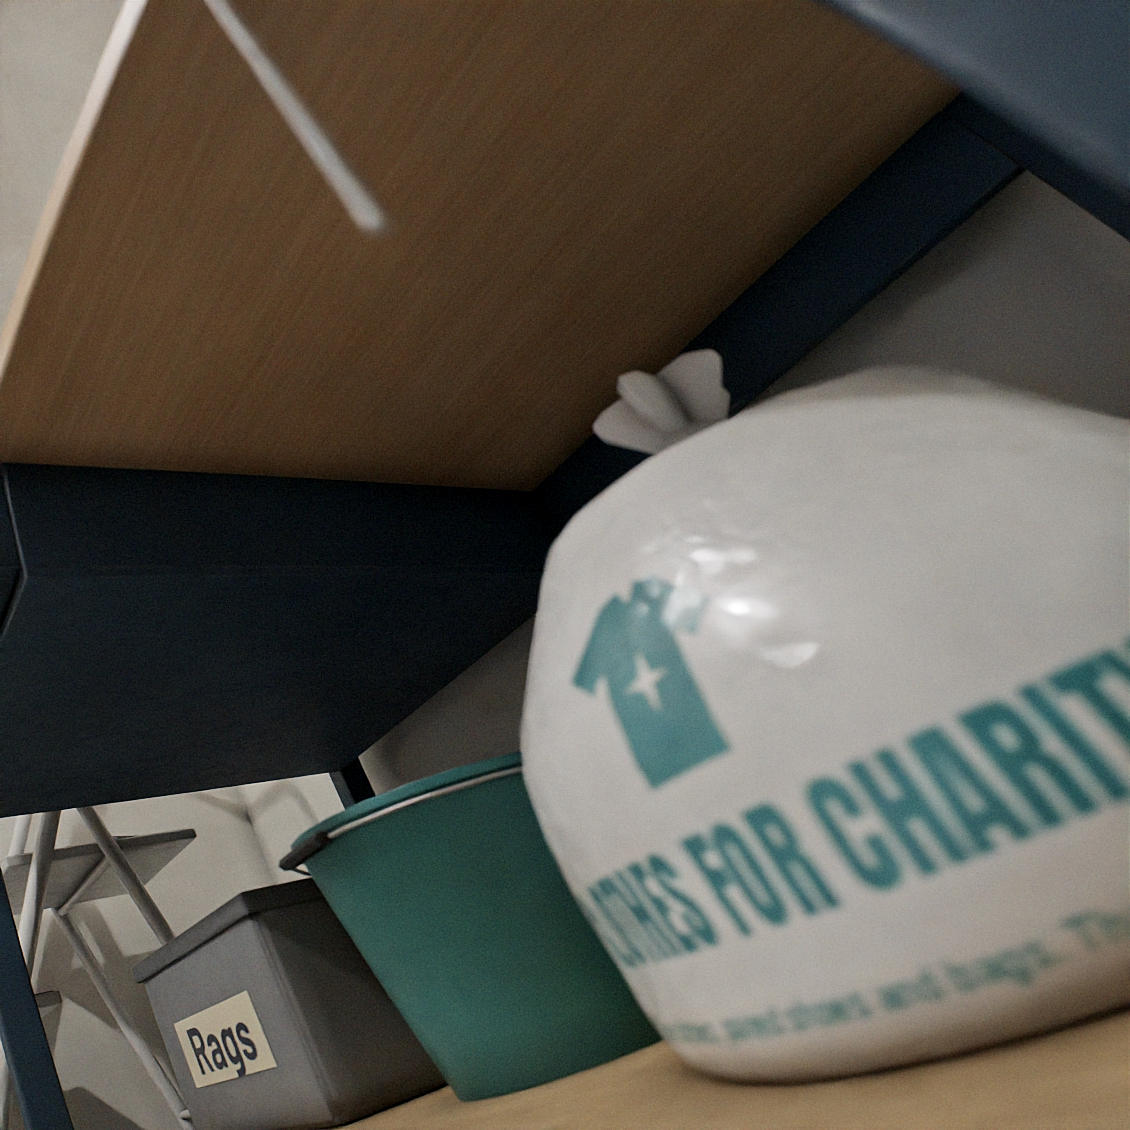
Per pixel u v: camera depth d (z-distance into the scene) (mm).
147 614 768
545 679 456
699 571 394
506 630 1095
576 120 608
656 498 446
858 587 337
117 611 746
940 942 277
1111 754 263
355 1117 699
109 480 765
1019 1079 232
